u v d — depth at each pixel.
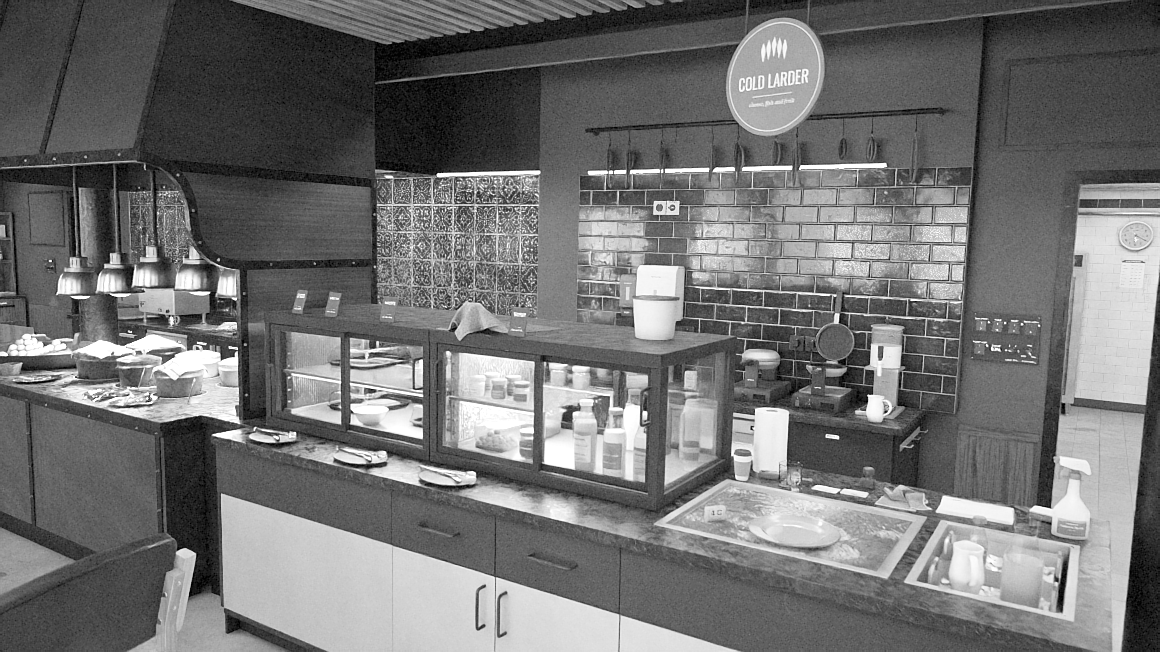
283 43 3.788
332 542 3.159
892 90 4.355
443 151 6.170
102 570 1.911
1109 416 8.697
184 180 3.424
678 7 4.751
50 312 9.562
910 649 2.022
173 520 3.802
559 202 5.542
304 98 3.909
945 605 2.001
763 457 3.087
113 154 3.355
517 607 2.690
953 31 4.176
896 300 4.423
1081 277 8.423
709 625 2.314
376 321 3.342
